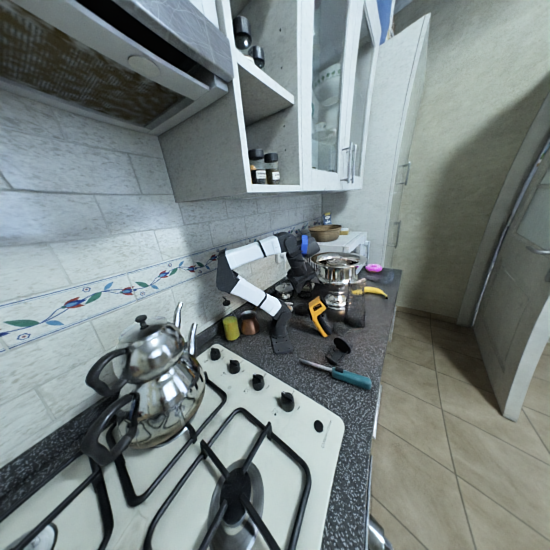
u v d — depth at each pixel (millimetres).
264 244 621
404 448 1144
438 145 1734
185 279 688
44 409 475
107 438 480
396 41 1109
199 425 486
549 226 1204
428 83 1684
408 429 1220
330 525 348
